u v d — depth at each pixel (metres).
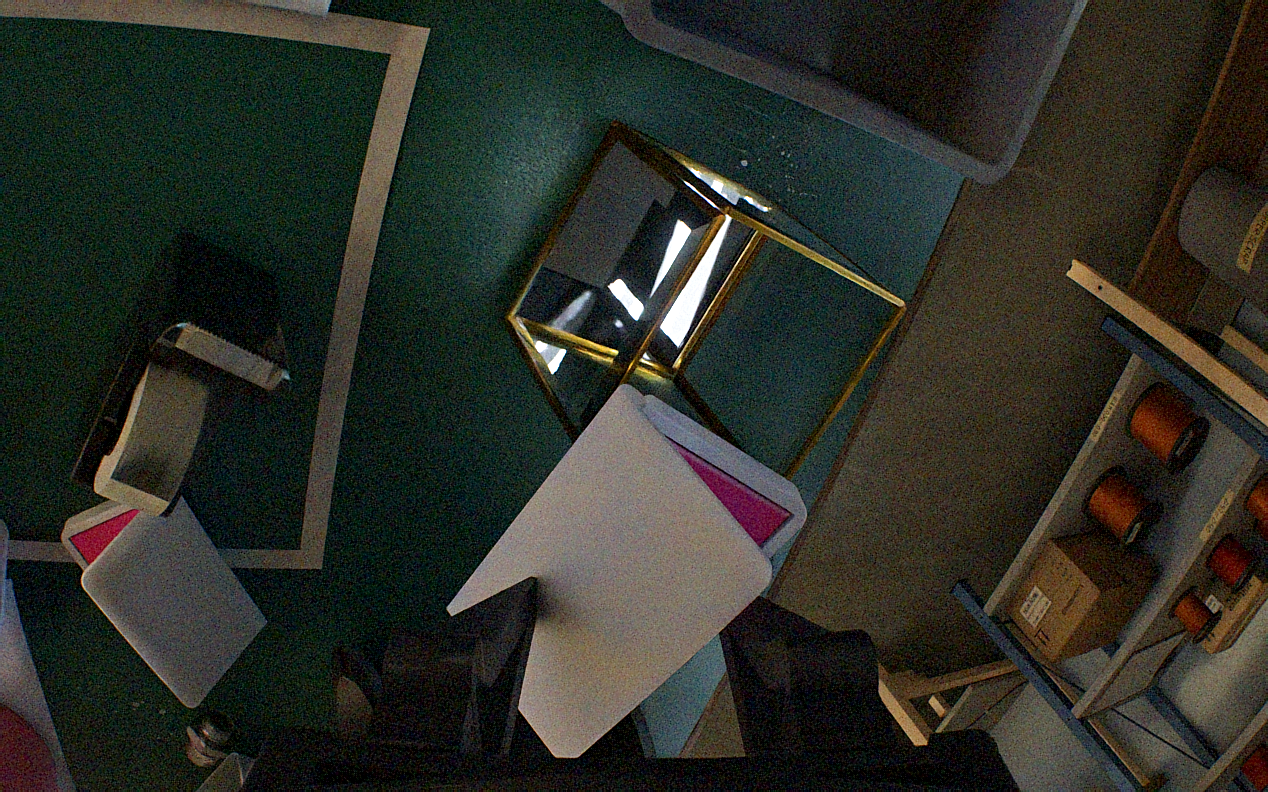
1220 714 1.914
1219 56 1.585
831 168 0.412
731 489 0.247
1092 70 1.455
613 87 0.347
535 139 0.346
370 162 0.323
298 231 0.326
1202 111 1.657
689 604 0.223
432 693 0.177
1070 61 1.422
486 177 0.347
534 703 0.256
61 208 0.275
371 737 0.162
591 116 0.350
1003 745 2.562
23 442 0.315
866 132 0.408
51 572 0.353
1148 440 1.870
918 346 1.664
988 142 0.376
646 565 0.229
